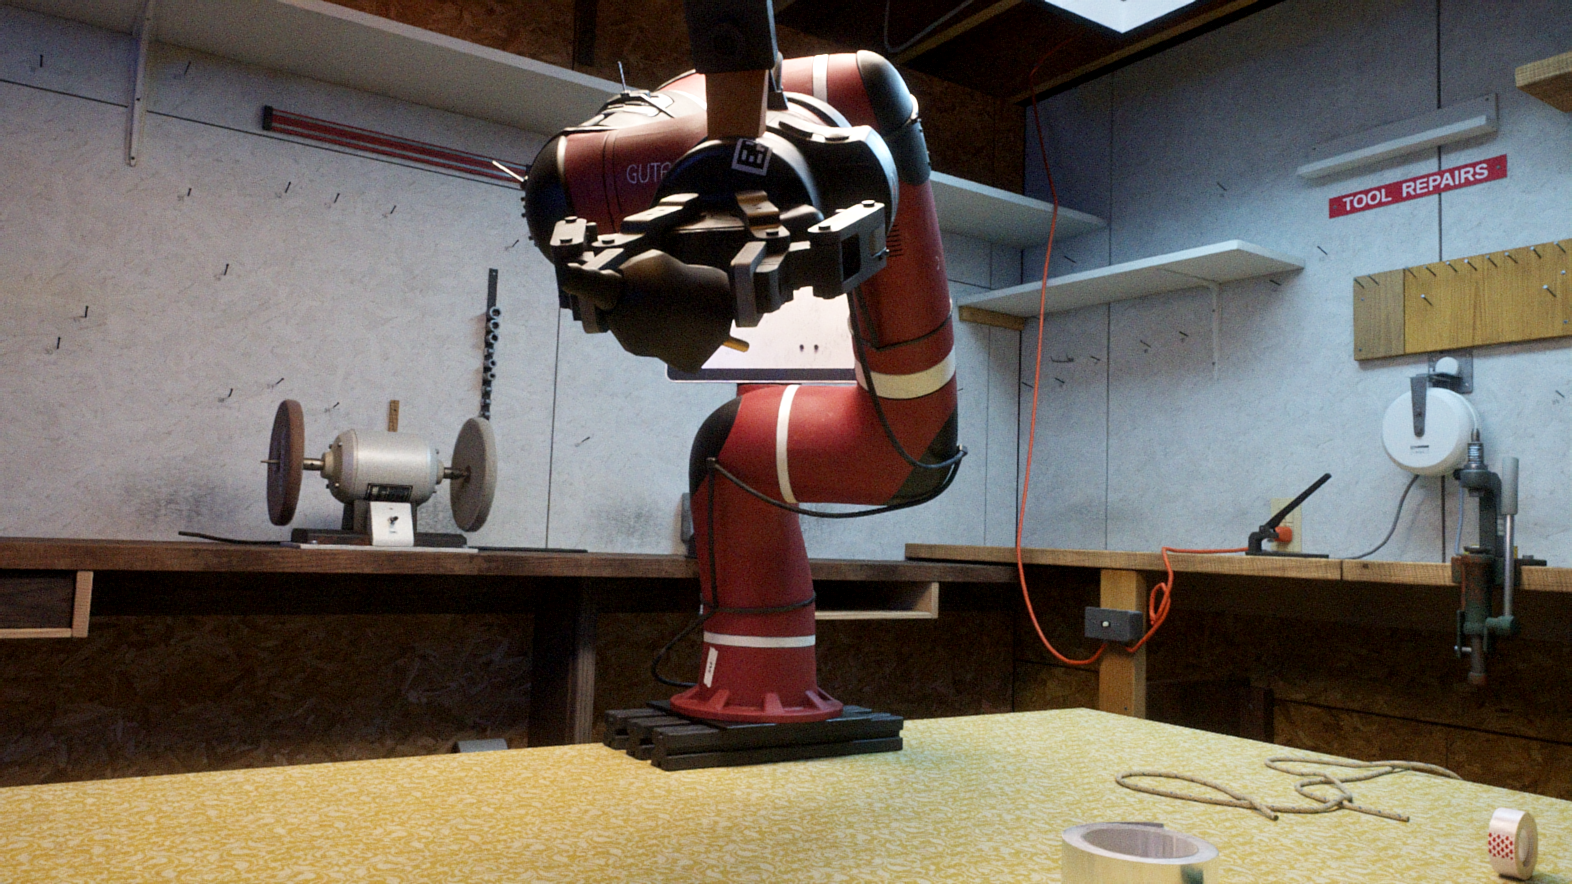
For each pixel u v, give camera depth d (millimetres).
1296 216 2426
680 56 2538
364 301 2130
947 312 1128
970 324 2989
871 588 2556
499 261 2280
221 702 1963
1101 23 2354
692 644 2481
